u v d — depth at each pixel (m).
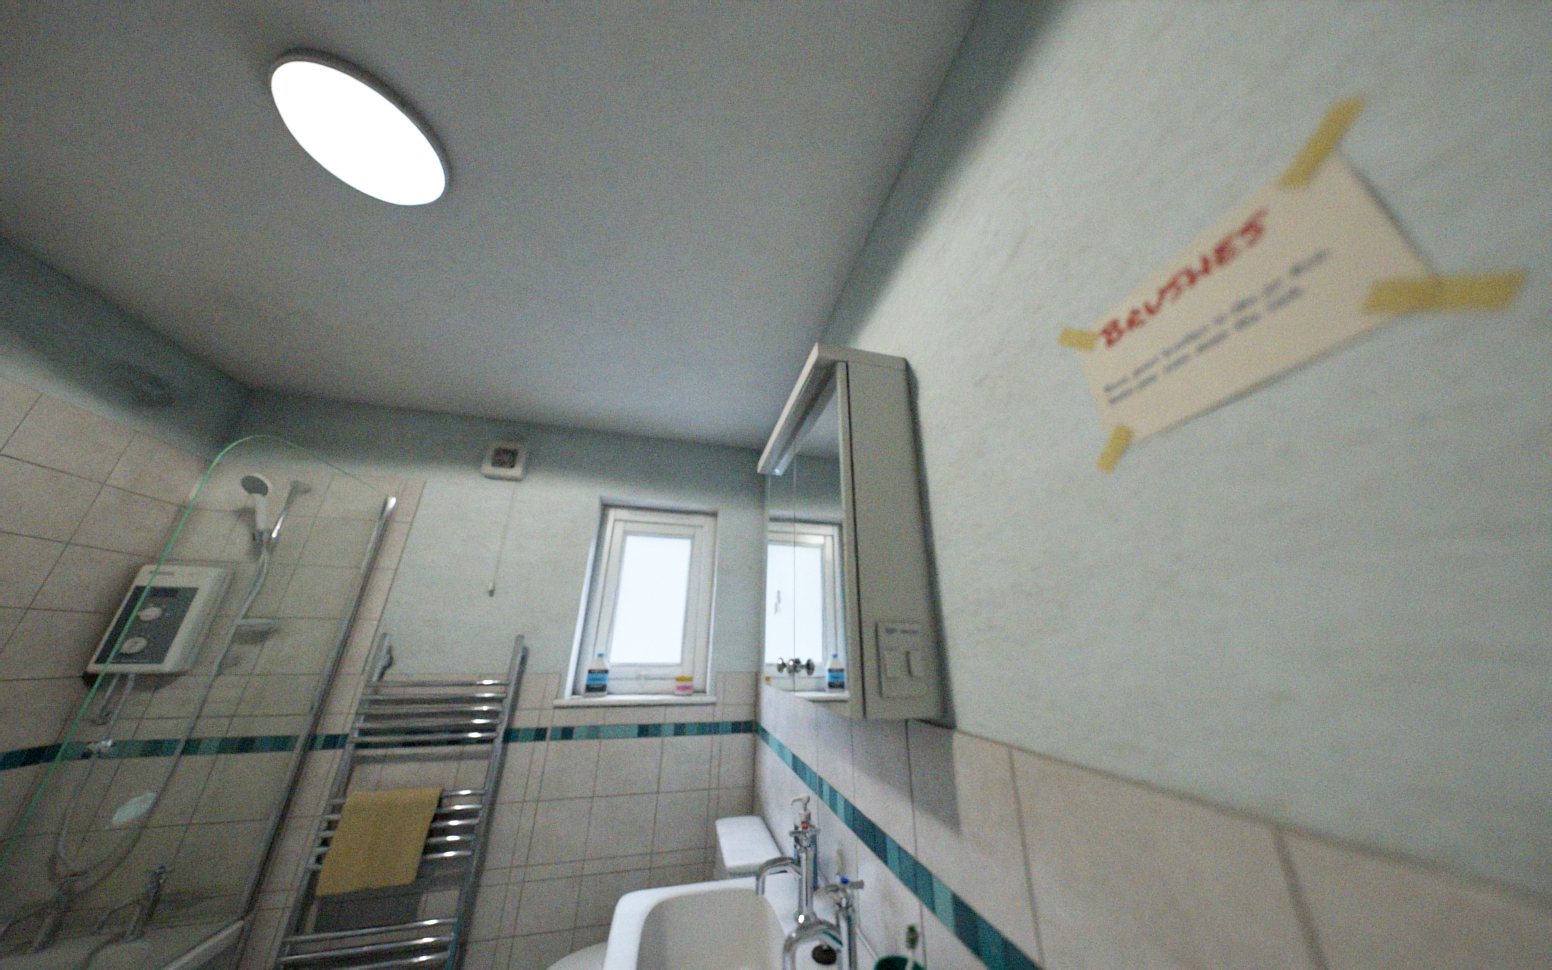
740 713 1.932
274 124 0.923
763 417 2.084
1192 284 0.374
